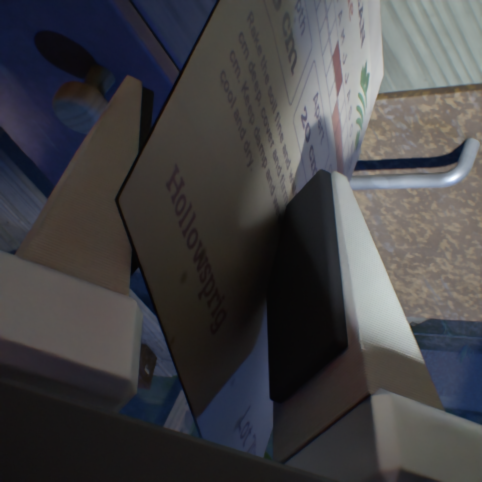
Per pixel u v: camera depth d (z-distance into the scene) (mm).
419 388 112
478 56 501
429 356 2345
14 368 82
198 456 78
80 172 104
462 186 680
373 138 676
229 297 120
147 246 99
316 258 124
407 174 644
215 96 111
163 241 103
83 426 73
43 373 83
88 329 87
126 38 391
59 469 70
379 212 744
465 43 497
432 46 508
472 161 628
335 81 160
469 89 606
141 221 97
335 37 157
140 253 98
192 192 107
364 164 703
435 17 491
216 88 111
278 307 128
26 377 83
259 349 134
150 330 2337
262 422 145
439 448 103
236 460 79
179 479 75
